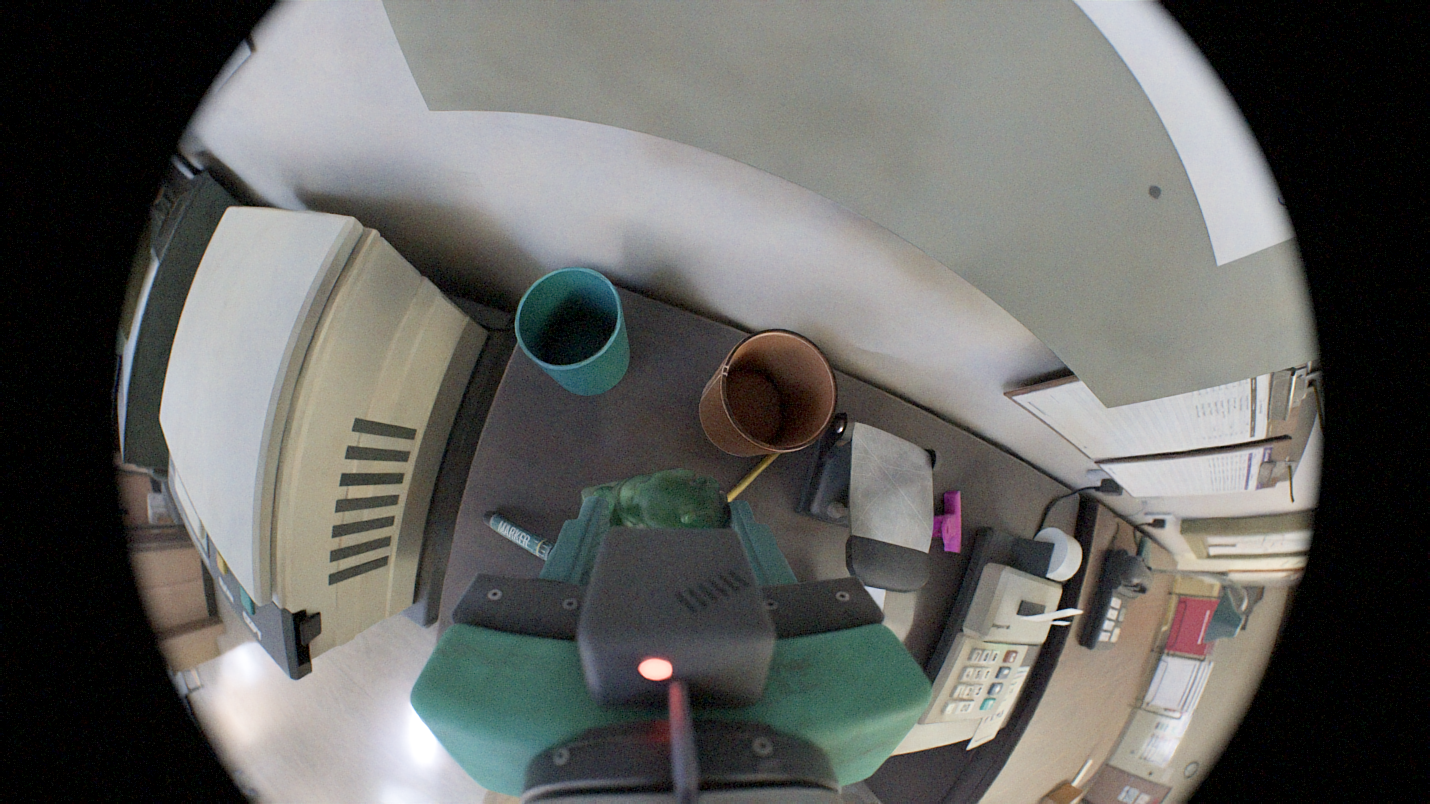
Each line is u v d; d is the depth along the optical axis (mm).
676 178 206
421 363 333
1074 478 444
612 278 377
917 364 339
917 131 58
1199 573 244
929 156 64
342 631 220
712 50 54
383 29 59
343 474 233
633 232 281
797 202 198
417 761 685
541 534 304
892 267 222
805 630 75
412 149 188
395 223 331
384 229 352
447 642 54
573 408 324
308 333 159
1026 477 421
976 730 357
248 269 124
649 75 64
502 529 273
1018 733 345
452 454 452
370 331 234
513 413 313
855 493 278
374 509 293
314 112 99
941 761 477
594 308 308
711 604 55
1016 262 80
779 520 346
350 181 226
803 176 87
